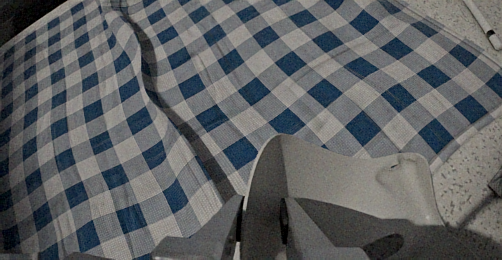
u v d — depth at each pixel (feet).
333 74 0.859
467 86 0.750
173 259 0.218
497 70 0.751
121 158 0.855
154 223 0.737
